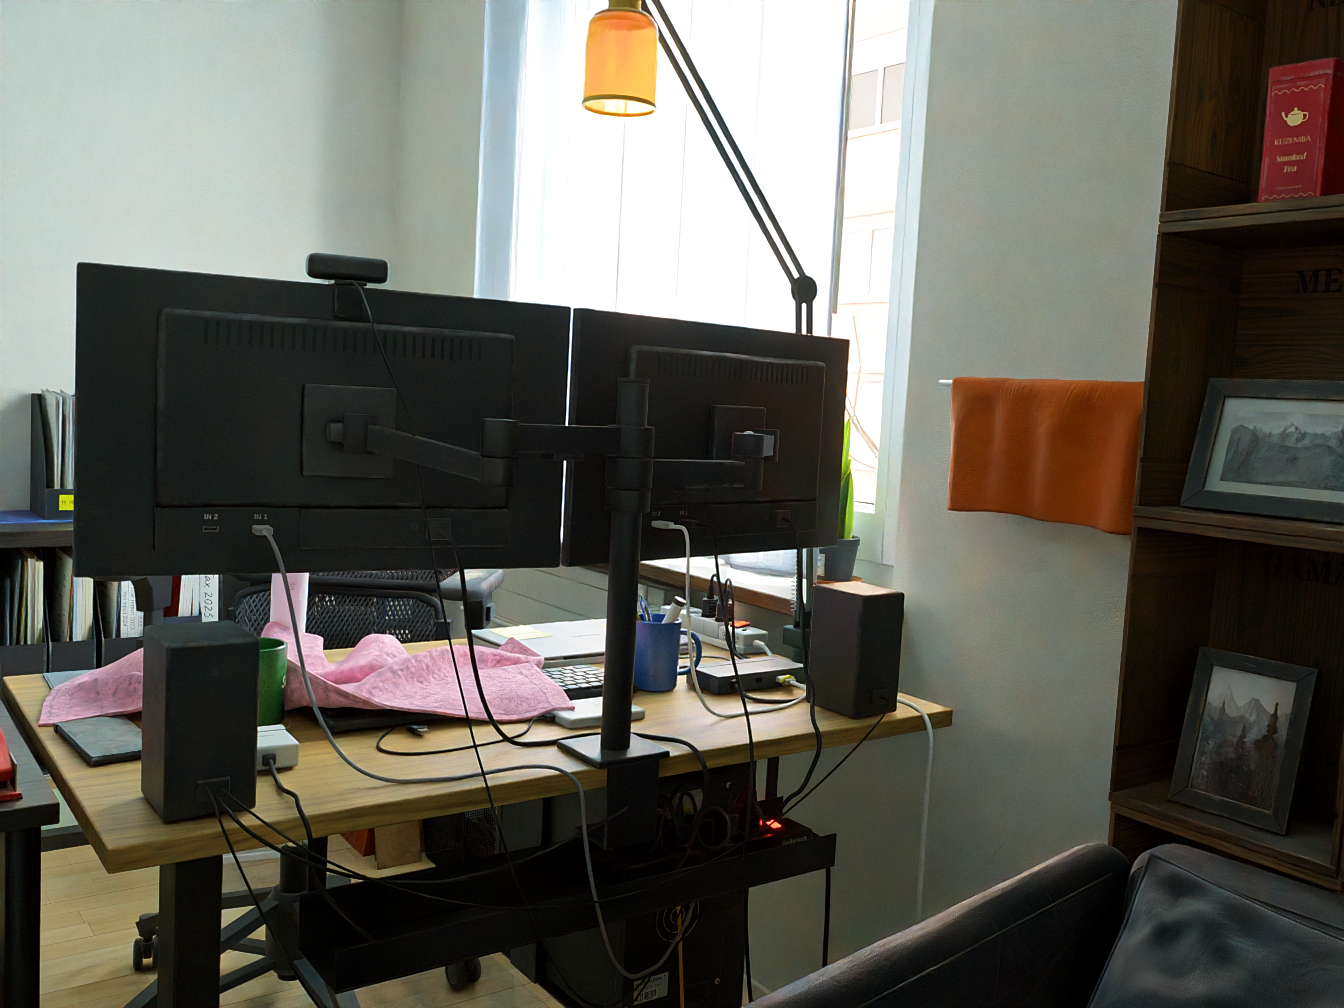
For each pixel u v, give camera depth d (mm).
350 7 3487
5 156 3014
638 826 1370
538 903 1315
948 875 1893
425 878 1351
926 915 1930
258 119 3366
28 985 1167
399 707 1434
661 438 1552
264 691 1387
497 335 1396
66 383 3146
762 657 1830
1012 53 1785
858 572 2220
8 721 1391
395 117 3599
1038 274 1749
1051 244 1731
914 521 1947
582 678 1663
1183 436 1438
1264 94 1456
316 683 1422
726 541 1684
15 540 2741
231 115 3322
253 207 3382
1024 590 1772
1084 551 1689
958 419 1784
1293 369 1430
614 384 1511
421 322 1369
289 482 1300
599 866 1449
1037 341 1751
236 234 3362
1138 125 1618
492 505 1413
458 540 1396
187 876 1350
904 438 1963
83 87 3101
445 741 1405
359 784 1240
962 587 1867
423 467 1368
